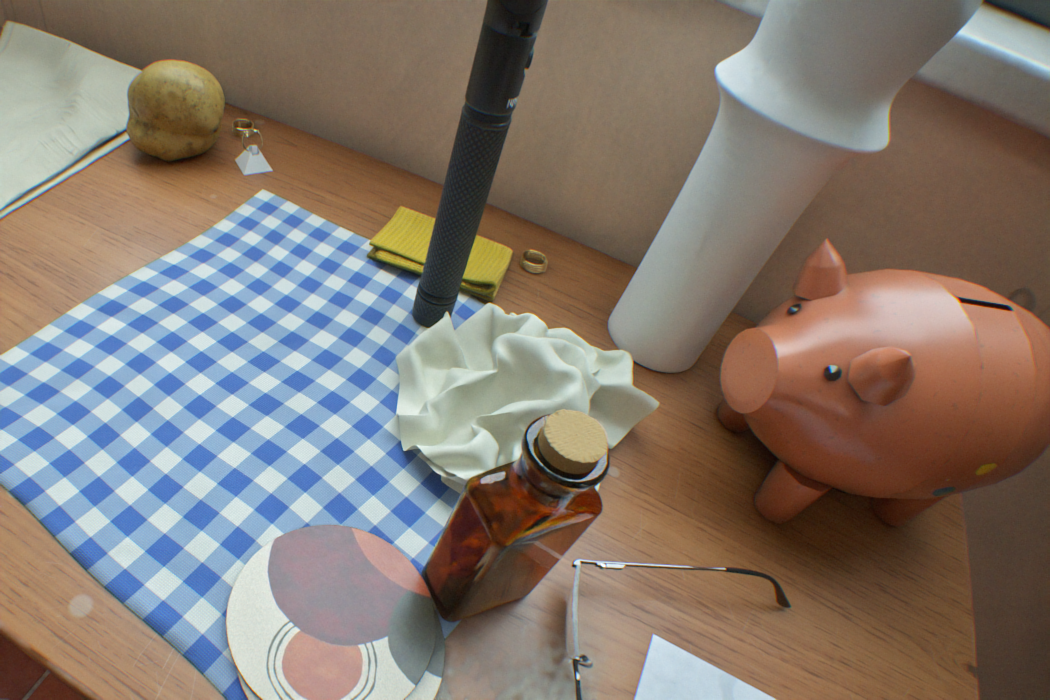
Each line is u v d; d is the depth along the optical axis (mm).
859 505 362
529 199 507
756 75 274
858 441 274
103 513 309
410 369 370
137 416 346
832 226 398
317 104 545
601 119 434
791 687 288
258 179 497
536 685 280
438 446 327
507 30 261
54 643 269
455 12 433
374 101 516
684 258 352
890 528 353
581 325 431
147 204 464
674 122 409
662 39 378
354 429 356
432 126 506
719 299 359
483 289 426
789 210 307
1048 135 286
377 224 475
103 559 294
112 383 358
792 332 290
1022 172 318
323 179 506
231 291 414
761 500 345
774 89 267
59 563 291
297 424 354
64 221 443
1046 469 417
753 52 278
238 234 450
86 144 488
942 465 267
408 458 348
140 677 265
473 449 322
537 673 283
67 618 276
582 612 304
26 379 353
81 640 271
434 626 284
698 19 360
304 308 411
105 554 296
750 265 338
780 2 255
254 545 308
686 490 355
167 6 547
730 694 283
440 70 469
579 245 489
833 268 283
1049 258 337
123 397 353
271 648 271
